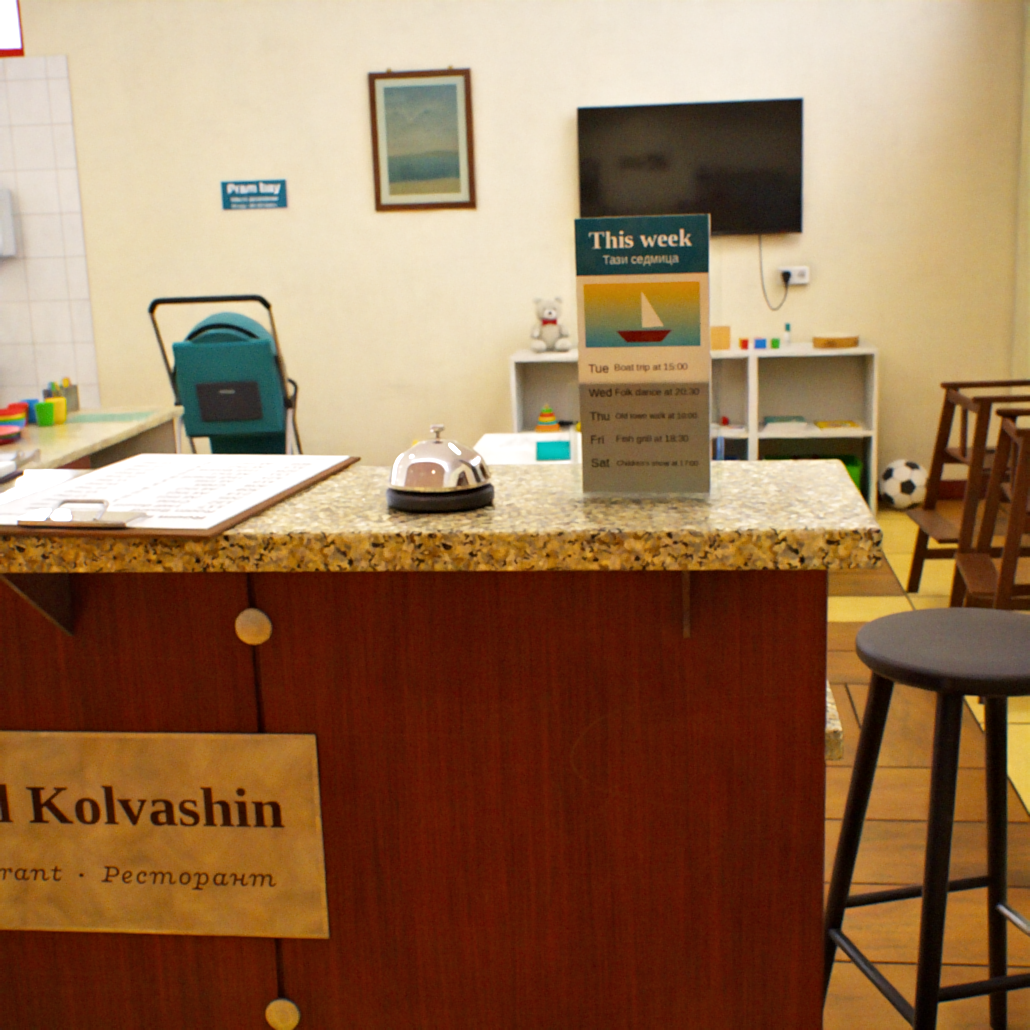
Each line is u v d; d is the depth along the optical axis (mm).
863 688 3978
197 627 1260
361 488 1177
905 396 6316
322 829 1286
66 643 1279
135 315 6652
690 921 1265
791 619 1195
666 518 1026
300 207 6453
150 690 1279
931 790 1902
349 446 6665
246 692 1268
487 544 1007
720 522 1007
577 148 6254
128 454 5568
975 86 6008
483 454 4903
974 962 2545
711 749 1228
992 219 6114
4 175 6575
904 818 3142
